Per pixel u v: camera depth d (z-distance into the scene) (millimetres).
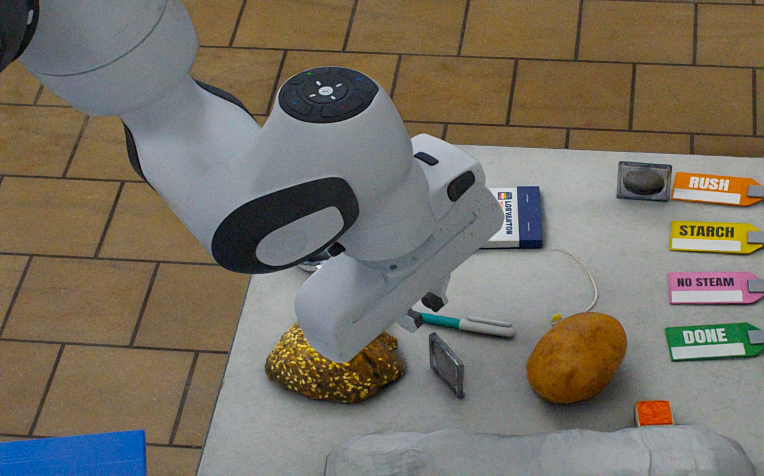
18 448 1678
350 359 1578
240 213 1396
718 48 3459
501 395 1727
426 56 3479
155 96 1260
